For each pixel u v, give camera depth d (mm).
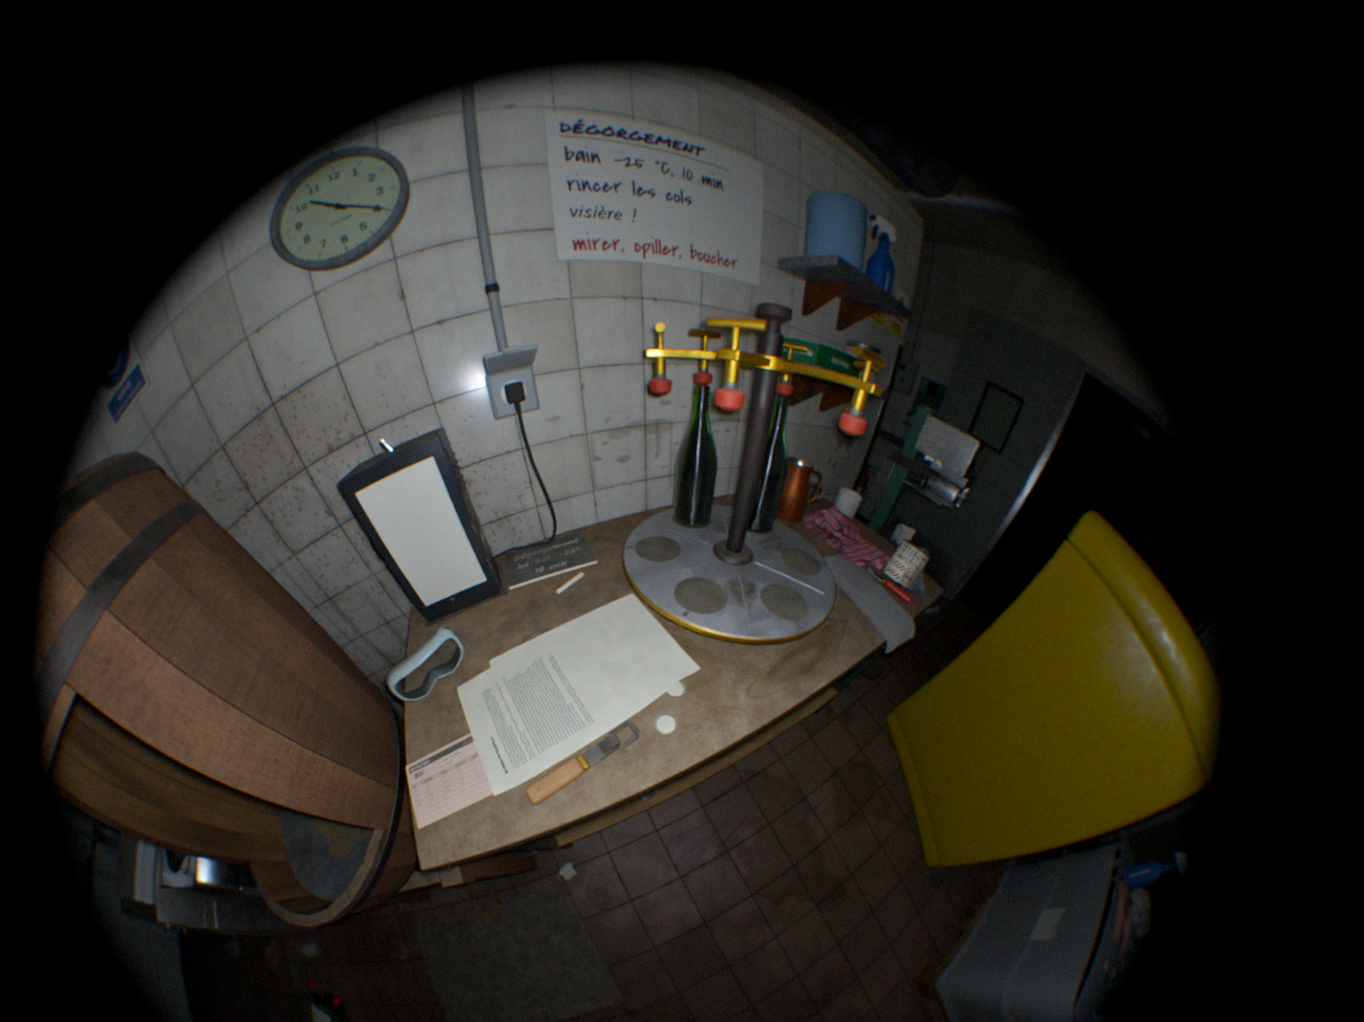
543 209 148
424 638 531
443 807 343
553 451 572
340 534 454
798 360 467
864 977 558
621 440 613
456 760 384
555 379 446
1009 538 2865
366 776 367
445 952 710
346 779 318
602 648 492
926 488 668
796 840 955
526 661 483
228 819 269
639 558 556
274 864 325
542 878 929
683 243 252
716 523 631
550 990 662
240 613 183
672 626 515
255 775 169
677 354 277
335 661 377
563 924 822
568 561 631
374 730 425
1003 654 557
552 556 647
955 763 741
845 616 518
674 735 401
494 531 659
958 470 481
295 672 264
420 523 396
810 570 529
